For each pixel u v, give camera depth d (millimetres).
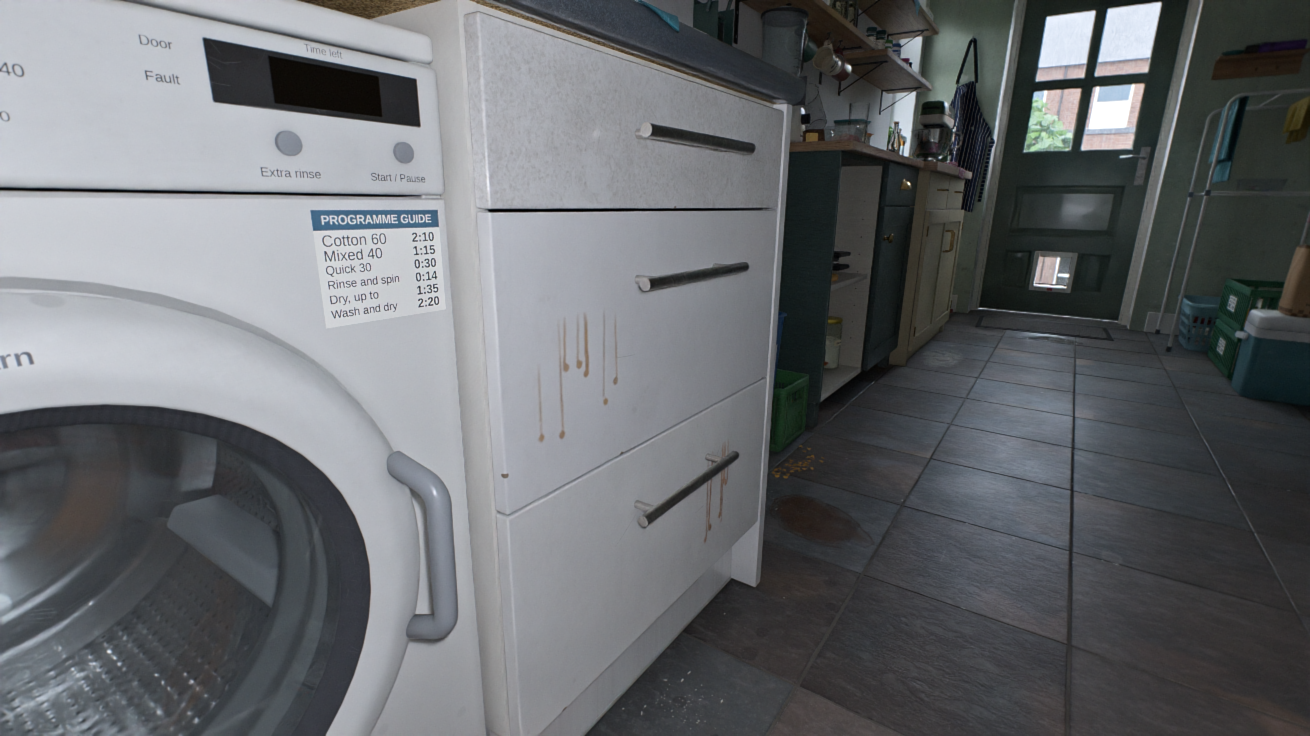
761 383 1031
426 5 483
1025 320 3931
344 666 465
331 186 428
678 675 946
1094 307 3946
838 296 2323
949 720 870
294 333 427
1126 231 3771
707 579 1097
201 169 363
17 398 286
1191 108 3331
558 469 621
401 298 491
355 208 448
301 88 399
